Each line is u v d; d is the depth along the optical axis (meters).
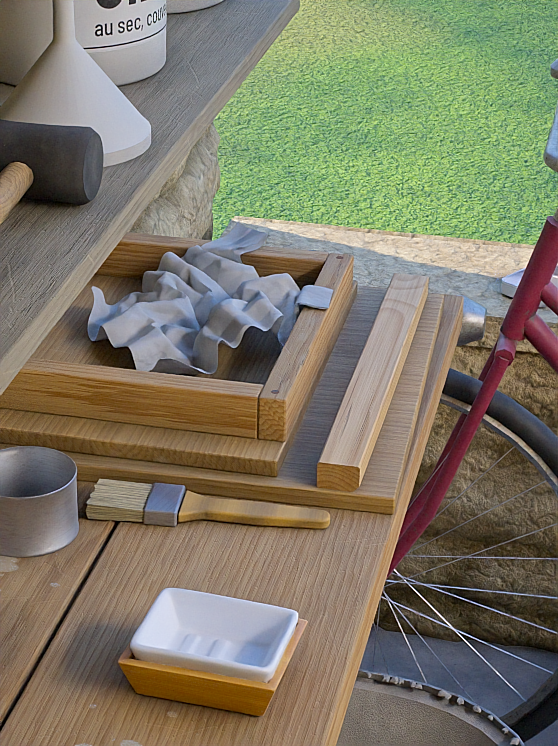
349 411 1.738
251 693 1.366
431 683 2.932
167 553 1.590
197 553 1.591
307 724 1.380
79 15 1.613
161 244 2.002
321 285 1.911
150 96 1.639
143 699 1.403
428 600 3.029
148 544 1.603
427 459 2.883
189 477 1.675
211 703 1.388
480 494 2.897
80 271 1.299
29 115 1.475
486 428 2.856
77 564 1.572
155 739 1.360
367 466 1.698
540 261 2.311
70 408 1.730
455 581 2.988
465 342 2.376
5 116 1.491
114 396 1.714
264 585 1.548
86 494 1.678
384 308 1.949
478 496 2.897
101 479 1.672
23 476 1.645
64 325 1.916
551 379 2.787
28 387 1.730
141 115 1.536
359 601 1.530
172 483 1.681
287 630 1.405
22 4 1.613
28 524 1.566
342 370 1.875
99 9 1.617
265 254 1.982
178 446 1.688
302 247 2.991
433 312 2.007
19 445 1.719
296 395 1.728
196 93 1.649
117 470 1.685
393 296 1.978
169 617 1.440
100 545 1.603
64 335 1.895
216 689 1.374
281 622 1.429
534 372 2.786
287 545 1.606
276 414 1.686
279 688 1.419
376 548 1.605
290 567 1.574
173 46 1.779
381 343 1.872
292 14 1.949
